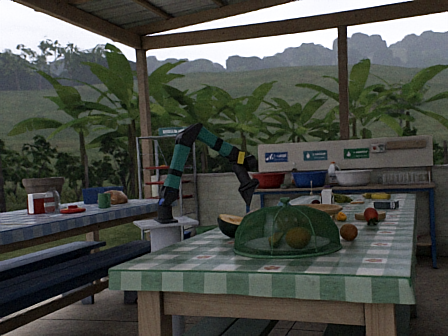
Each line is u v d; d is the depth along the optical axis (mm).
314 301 1277
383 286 1141
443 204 4858
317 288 1185
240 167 2315
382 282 1142
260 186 4878
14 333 3232
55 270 2903
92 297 3764
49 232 2615
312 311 1280
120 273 1341
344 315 1256
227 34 5408
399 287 1131
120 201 3573
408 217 2144
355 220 2107
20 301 2642
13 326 2894
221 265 1308
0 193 10018
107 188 3732
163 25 5639
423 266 4497
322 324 3038
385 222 2011
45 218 2815
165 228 2107
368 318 1222
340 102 5086
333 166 4992
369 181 5046
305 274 1195
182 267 1308
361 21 4994
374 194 3044
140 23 5818
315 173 4685
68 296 3306
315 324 3042
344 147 5072
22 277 2775
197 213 5582
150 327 1399
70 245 3795
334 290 1173
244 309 1334
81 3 5110
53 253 3484
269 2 5273
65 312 3597
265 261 1333
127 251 3389
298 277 1199
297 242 1430
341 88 5076
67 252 3499
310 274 1191
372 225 1938
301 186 4768
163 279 1304
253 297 1325
